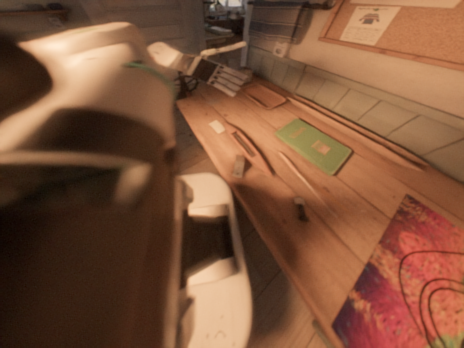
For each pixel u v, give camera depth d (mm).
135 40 202
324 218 376
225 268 459
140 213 59
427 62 401
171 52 398
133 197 65
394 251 327
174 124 1447
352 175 464
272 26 665
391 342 242
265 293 626
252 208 395
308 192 426
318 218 376
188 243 306
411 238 344
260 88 886
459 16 341
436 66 404
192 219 381
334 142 549
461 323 255
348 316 262
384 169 479
